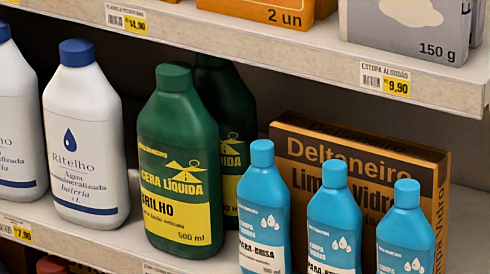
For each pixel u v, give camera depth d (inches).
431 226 60.00
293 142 62.08
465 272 64.83
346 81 57.80
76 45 65.49
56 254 69.84
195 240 65.47
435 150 59.97
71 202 68.60
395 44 56.83
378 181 60.46
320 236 61.00
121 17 62.92
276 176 61.79
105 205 67.88
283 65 59.20
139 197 71.56
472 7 56.42
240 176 66.76
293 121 62.65
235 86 65.27
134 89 81.47
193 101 63.09
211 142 63.45
